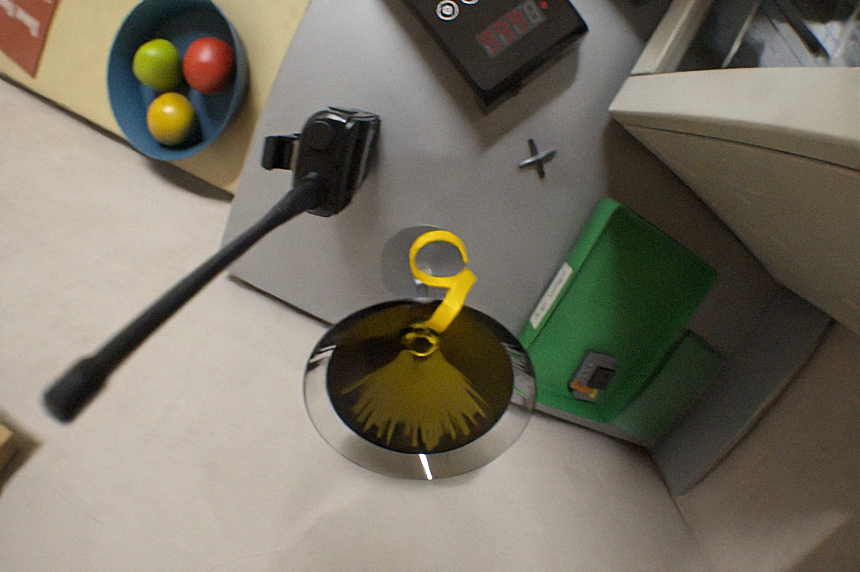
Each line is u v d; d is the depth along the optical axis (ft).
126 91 1.197
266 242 1.037
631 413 1.322
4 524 0.294
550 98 0.911
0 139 0.904
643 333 1.199
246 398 0.810
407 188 0.994
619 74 0.885
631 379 1.226
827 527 0.696
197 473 0.591
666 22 0.744
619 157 0.974
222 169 1.446
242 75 1.194
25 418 0.435
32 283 0.643
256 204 0.992
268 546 0.552
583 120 0.934
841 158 0.295
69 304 0.682
